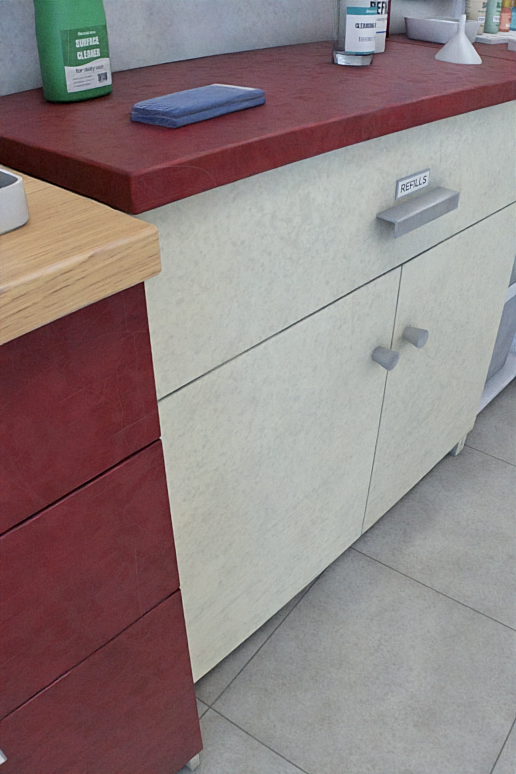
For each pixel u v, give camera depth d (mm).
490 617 1156
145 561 564
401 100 691
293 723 1005
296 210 657
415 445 1220
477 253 1053
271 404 782
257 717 1015
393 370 998
